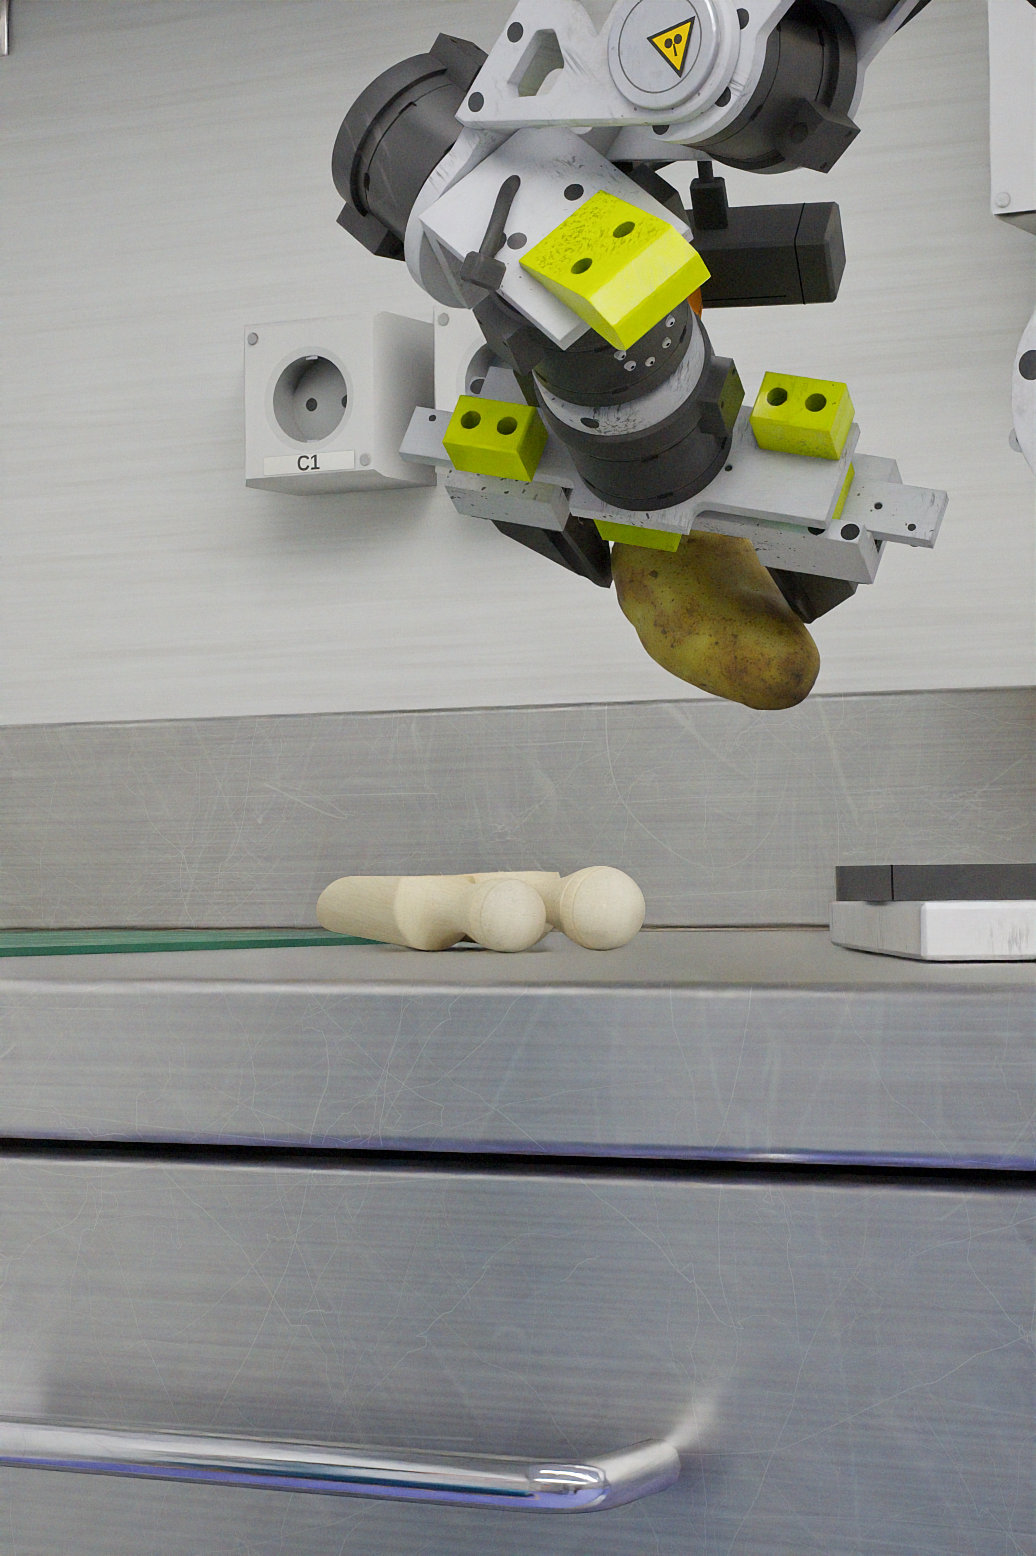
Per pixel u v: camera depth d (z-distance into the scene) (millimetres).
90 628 1684
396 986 812
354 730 1572
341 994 819
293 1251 833
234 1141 834
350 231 1202
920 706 1440
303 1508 830
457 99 1167
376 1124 813
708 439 1199
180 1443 799
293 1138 825
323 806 1579
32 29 1708
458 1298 811
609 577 1325
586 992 788
